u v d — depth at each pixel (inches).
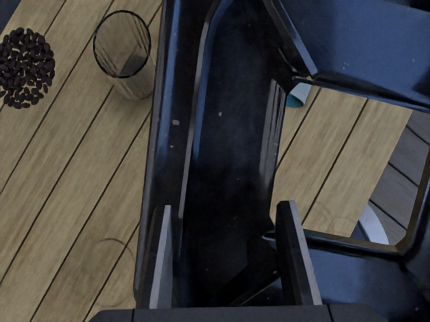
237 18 7.37
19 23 20.52
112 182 19.44
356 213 18.78
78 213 19.36
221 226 8.23
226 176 8.00
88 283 18.98
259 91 7.59
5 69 16.70
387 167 47.69
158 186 8.11
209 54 7.10
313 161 19.13
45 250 19.24
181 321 4.75
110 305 18.83
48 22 20.45
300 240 6.22
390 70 7.24
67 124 19.84
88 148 19.67
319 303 5.27
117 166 19.55
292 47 5.85
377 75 7.28
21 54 16.72
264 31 7.36
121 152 19.58
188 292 7.68
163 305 6.00
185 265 7.96
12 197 19.57
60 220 19.36
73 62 20.17
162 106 7.74
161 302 5.82
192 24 7.48
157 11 20.48
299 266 5.80
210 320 4.72
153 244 6.41
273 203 19.01
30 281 19.11
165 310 4.87
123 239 19.12
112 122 19.76
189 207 7.74
